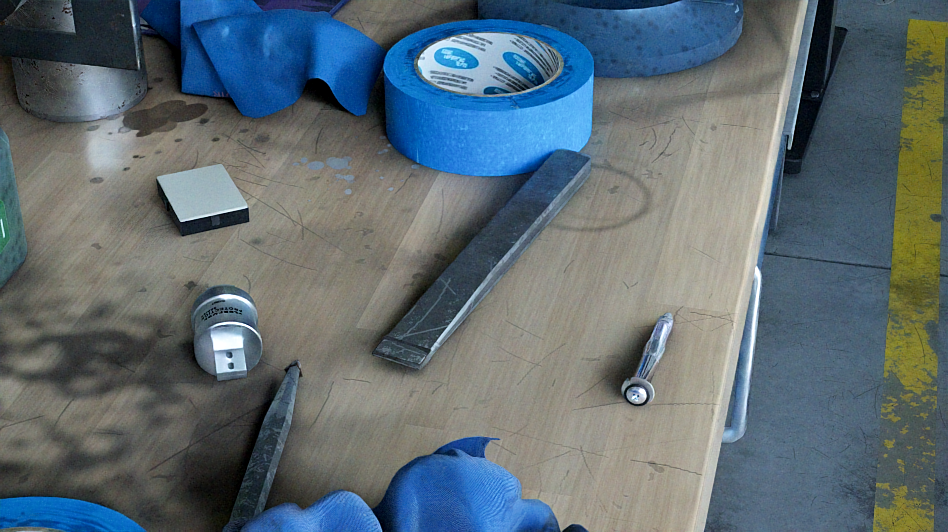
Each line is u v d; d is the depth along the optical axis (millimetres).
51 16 886
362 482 661
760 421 2151
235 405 703
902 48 3095
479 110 847
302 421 694
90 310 764
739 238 815
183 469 667
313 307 765
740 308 766
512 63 933
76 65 902
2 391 712
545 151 869
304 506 649
